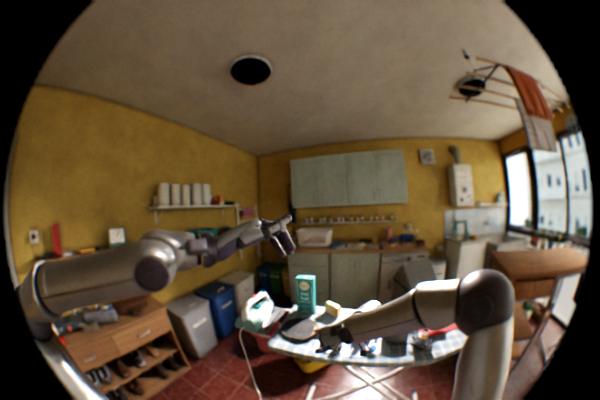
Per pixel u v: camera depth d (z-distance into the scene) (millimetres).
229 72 876
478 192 1711
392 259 1728
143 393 435
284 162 2797
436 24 363
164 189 1144
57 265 60
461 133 1626
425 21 378
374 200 2041
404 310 208
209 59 728
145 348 746
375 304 362
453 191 1785
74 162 501
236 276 2018
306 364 1026
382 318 242
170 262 171
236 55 750
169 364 802
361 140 2350
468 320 109
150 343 823
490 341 72
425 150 1974
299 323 686
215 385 819
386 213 2275
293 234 2786
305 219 2706
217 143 2019
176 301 1255
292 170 2410
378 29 542
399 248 1742
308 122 1810
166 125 1283
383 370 930
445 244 1942
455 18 254
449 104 1094
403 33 520
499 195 1480
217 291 1572
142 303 805
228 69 864
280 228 332
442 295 161
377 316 255
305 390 853
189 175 1625
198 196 1497
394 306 234
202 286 1684
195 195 1477
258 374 1014
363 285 1851
